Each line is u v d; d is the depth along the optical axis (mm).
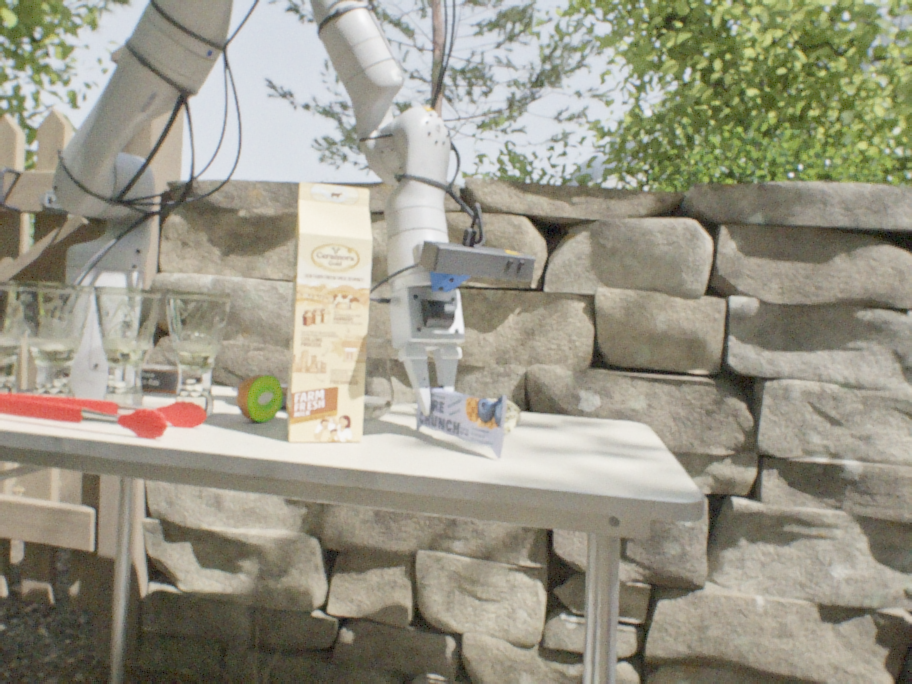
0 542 1201
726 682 950
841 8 2317
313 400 607
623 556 979
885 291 888
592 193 977
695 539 941
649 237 948
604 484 514
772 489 932
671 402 960
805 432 921
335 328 611
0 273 1138
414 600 1050
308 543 1058
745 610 928
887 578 903
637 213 962
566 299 993
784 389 917
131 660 1126
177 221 1105
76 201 749
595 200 977
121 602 963
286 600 1067
